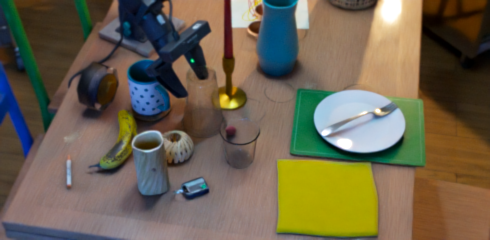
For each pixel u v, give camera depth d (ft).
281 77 5.925
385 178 5.234
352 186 5.156
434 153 8.900
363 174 5.232
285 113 5.651
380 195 5.130
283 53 5.742
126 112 5.472
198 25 5.111
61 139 5.424
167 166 5.269
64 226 4.899
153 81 5.348
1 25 9.253
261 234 4.887
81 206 5.014
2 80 6.278
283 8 5.465
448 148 8.960
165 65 5.147
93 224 4.915
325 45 6.204
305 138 5.450
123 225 4.914
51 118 7.303
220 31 6.300
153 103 5.486
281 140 5.461
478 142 9.037
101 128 5.506
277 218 4.978
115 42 6.150
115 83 5.605
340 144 5.350
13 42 9.369
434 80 9.779
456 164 8.788
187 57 5.357
